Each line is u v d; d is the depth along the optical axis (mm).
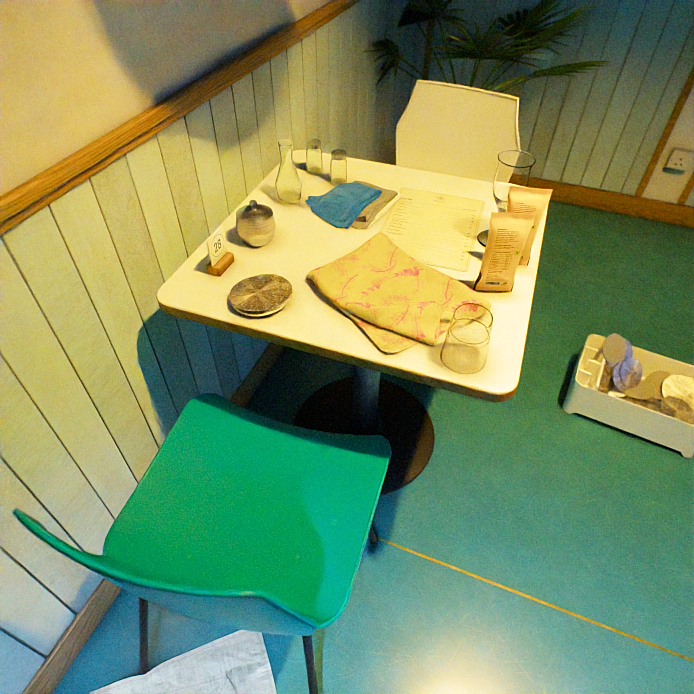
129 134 917
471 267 1076
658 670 1216
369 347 912
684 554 1408
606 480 1563
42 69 755
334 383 1807
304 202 1249
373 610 1302
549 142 2517
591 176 2550
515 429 1690
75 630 1190
